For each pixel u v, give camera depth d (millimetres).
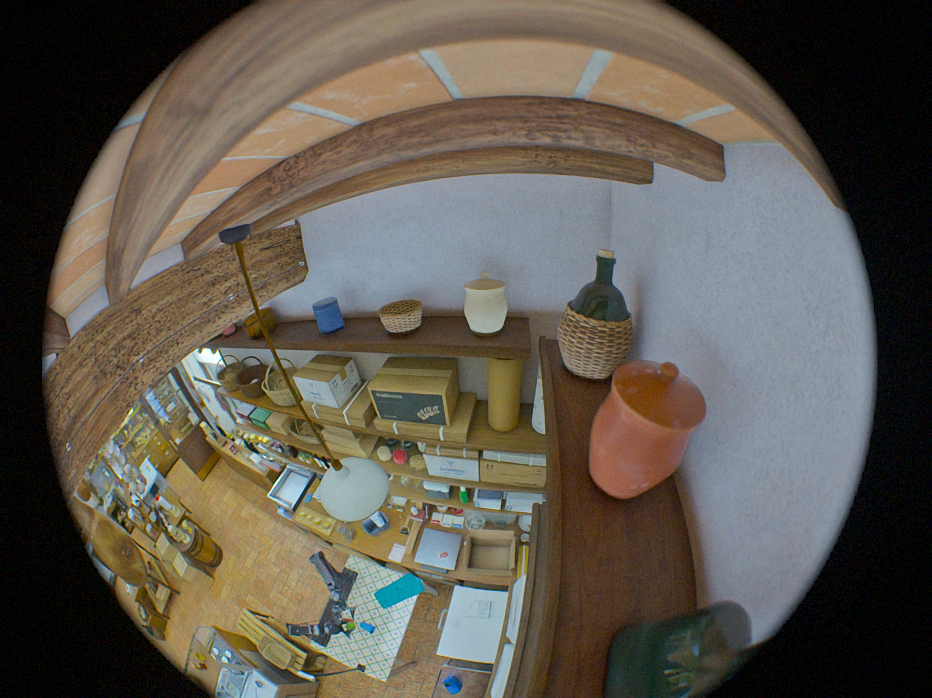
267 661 588
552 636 179
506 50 99
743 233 168
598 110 181
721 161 147
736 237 186
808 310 75
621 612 185
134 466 1084
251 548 2014
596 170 423
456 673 704
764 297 154
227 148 84
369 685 854
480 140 250
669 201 347
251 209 338
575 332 569
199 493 2511
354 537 1691
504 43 88
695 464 295
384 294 1082
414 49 55
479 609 1210
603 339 529
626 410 276
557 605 219
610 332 521
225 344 1168
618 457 293
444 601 1800
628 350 545
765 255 135
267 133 166
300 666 698
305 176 298
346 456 1458
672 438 240
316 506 1919
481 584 1880
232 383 1471
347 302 1143
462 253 919
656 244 447
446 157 476
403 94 182
